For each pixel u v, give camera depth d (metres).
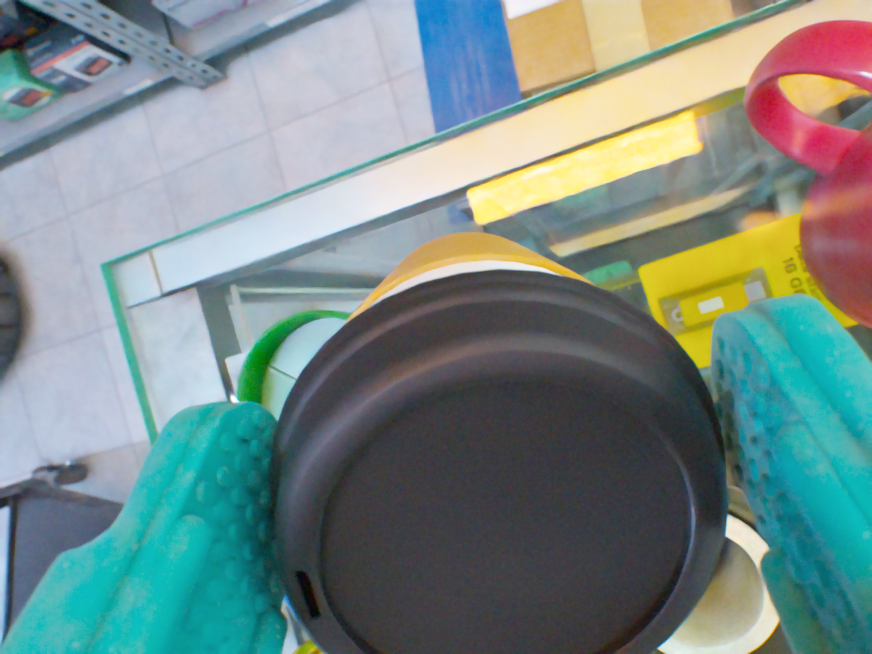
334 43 1.260
